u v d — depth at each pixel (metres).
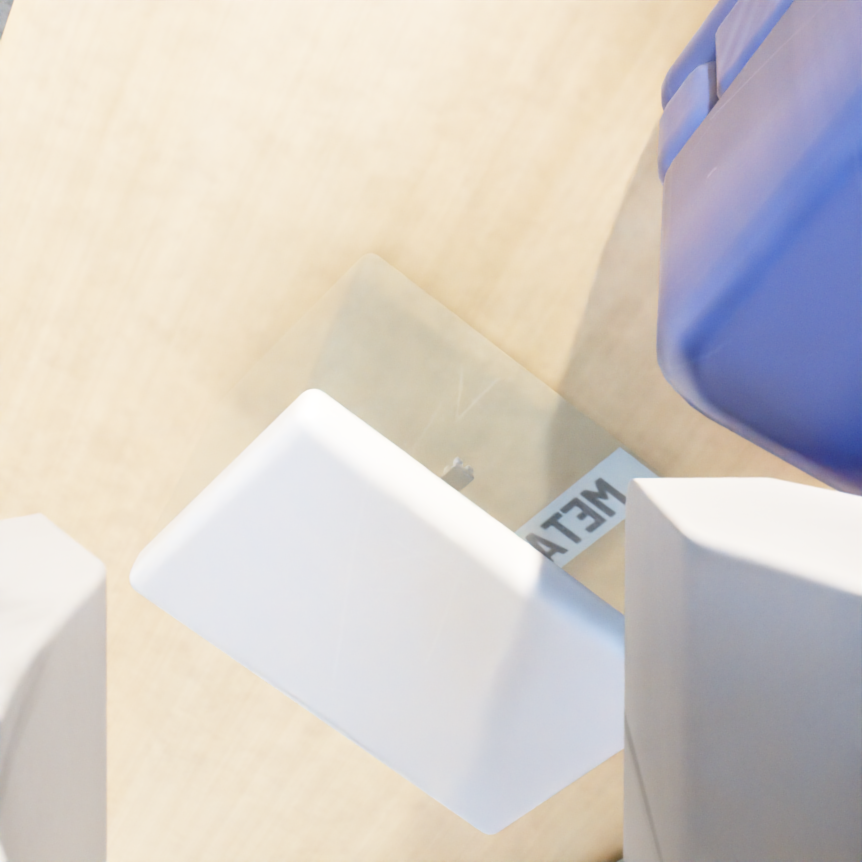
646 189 0.162
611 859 0.214
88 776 0.070
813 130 0.098
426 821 0.217
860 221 0.096
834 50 0.103
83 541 0.203
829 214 0.096
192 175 0.172
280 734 0.214
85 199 0.176
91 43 0.166
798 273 0.098
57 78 0.169
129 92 0.169
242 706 0.213
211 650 0.209
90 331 0.186
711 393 0.104
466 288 0.173
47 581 0.072
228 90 0.166
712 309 0.102
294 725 0.213
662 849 0.088
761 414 0.104
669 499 0.092
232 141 0.169
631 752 0.102
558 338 0.174
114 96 0.169
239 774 0.220
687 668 0.080
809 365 0.102
